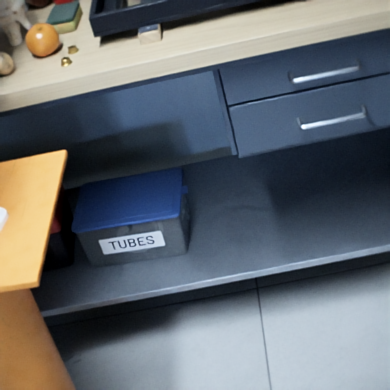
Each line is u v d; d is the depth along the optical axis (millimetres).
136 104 2570
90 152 2661
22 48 1883
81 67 1738
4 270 1267
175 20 1819
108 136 2631
